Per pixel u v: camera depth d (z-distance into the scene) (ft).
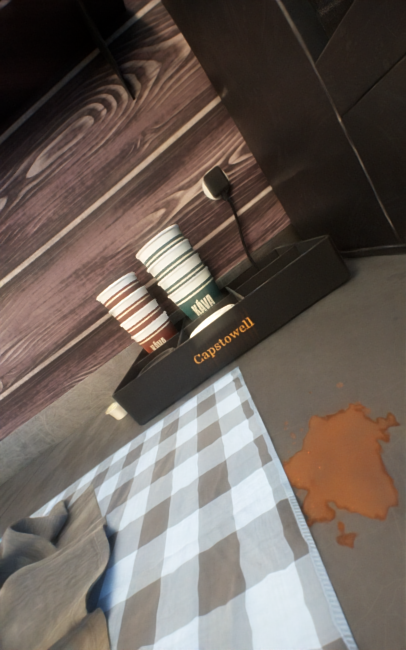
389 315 0.723
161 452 0.884
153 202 1.634
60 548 0.792
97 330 1.817
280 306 1.077
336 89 0.780
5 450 1.987
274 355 0.944
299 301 1.076
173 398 1.156
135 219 1.653
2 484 2.047
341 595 0.329
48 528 0.848
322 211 1.242
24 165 1.550
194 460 0.731
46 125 1.508
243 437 0.674
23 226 1.630
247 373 0.962
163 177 1.604
